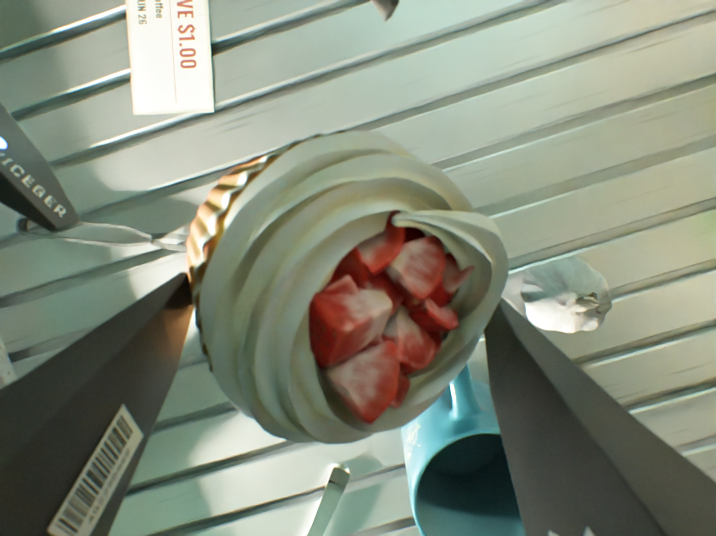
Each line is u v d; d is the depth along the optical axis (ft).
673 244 1.110
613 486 0.204
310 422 0.274
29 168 0.305
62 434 0.209
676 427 1.149
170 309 0.295
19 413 0.200
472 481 1.125
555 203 1.111
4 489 0.180
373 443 1.178
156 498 1.211
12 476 0.183
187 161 1.131
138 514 1.217
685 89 1.115
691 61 1.072
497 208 1.155
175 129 1.164
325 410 0.273
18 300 1.217
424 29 1.086
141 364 0.268
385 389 0.261
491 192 1.113
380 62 1.133
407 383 0.295
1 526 0.182
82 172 1.142
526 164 1.105
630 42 1.110
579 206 1.109
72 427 0.215
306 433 0.290
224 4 1.096
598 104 1.087
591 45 1.078
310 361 0.257
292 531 1.207
